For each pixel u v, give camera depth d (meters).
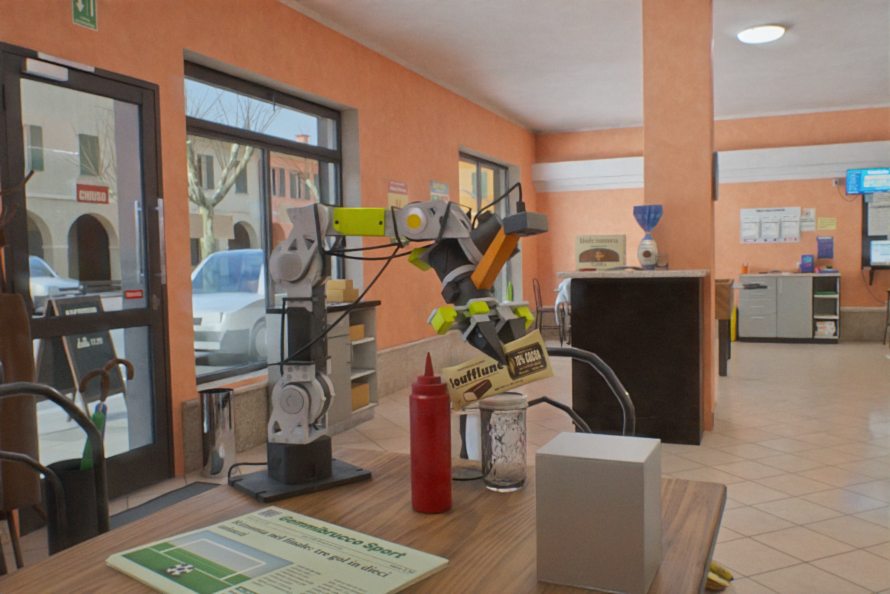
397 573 0.799
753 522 3.403
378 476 1.176
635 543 0.740
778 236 10.207
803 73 7.914
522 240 10.766
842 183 9.898
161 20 4.218
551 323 11.442
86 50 3.743
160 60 4.213
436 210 1.078
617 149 10.947
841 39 6.645
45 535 3.424
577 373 5.033
